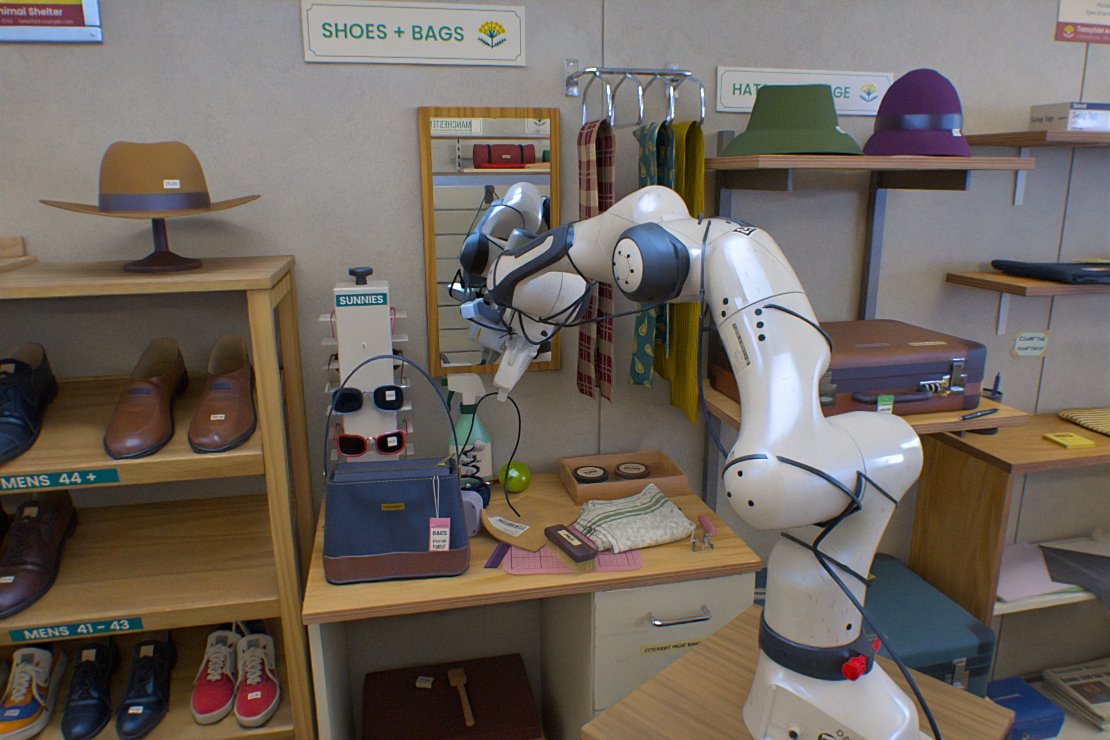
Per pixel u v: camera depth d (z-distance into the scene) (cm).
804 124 138.5
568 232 116.8
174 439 129.2
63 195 140.5
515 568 130.2
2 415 123.4
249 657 143.0
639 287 96.4
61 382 144.8
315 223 151.4
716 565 131.6
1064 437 179.4
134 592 131.7
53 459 122.2
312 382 158.7
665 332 160.7
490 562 132.2
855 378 141.2
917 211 179.7
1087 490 212.2
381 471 125.8
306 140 147.5
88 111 138.2
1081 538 209.3
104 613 123.8
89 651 140.6
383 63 147.2
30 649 138.7
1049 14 175.1
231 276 117.7
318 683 122.3
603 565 131.1
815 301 179.4
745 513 80.4
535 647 185.3
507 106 154.1
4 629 120.4
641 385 174.9
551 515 150.4
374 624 174.7
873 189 173.8
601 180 153.7
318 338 156.9
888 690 86.6
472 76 151.3
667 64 158.5
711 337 164.5
